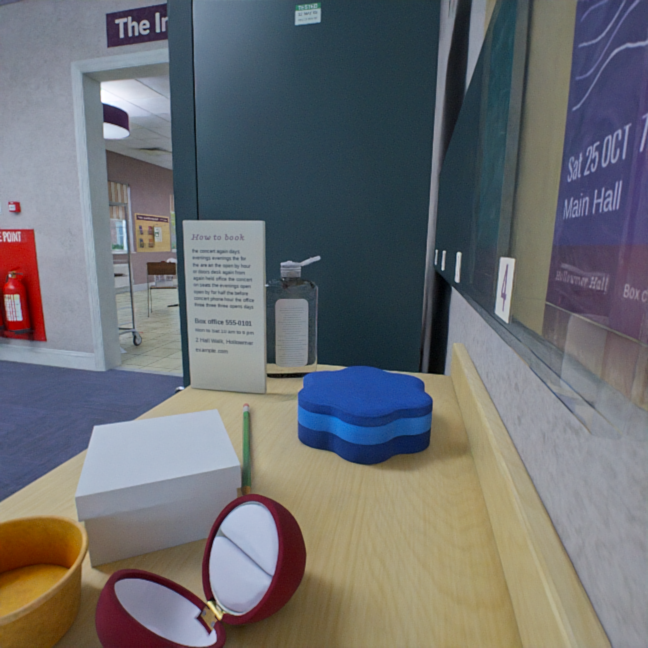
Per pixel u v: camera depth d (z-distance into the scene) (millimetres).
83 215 3099
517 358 281
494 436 281
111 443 262
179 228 879
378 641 180
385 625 188
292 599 202
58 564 210
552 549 173
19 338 3503
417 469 327
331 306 833
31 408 2559
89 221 3108
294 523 197
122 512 217
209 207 853
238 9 761
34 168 3148
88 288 3218
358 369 440
